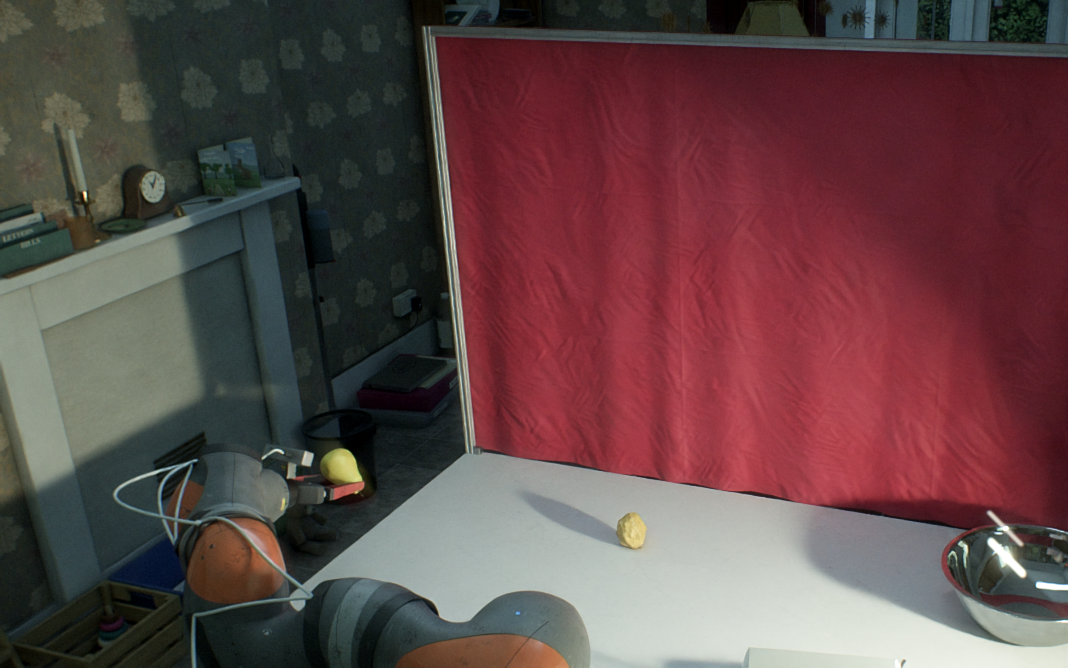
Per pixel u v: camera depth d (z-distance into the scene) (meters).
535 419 2.820
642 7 6.213
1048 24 6.951
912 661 2.100
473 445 2.898
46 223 3.156
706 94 2.378
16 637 3.295
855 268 2.404
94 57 3.349
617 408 2.722
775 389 2.578
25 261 3.066
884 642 2.154
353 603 1.518
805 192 2.380
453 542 2.502
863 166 2.320
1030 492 2.446
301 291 4.342
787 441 2.609
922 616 2.229
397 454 4.743
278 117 4.115
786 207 2.412
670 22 2.777
